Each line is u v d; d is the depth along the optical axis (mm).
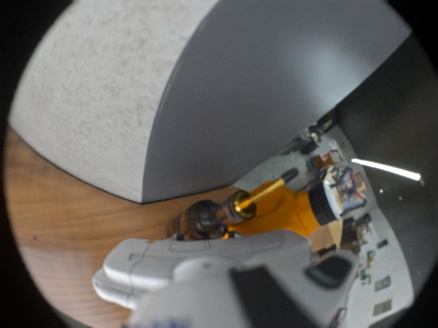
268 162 2879
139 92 79
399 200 1141
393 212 1600
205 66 79
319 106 203
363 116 1676
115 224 198
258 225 173
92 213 170
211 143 182
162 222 274
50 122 54
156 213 276
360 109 1624
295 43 75
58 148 95
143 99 84
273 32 63
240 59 83
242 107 140
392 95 491
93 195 188
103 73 54
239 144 220
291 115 198
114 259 61
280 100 151
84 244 122
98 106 76
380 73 477
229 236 169
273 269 73
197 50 64
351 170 1275
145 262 76
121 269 54
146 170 165
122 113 90
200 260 72
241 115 152
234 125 166
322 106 207
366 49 68
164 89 83
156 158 154
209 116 132
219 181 374
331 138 5759
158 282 56
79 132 90
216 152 212
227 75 94
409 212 681
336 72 121
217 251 105
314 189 171
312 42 73
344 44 70
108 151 125
